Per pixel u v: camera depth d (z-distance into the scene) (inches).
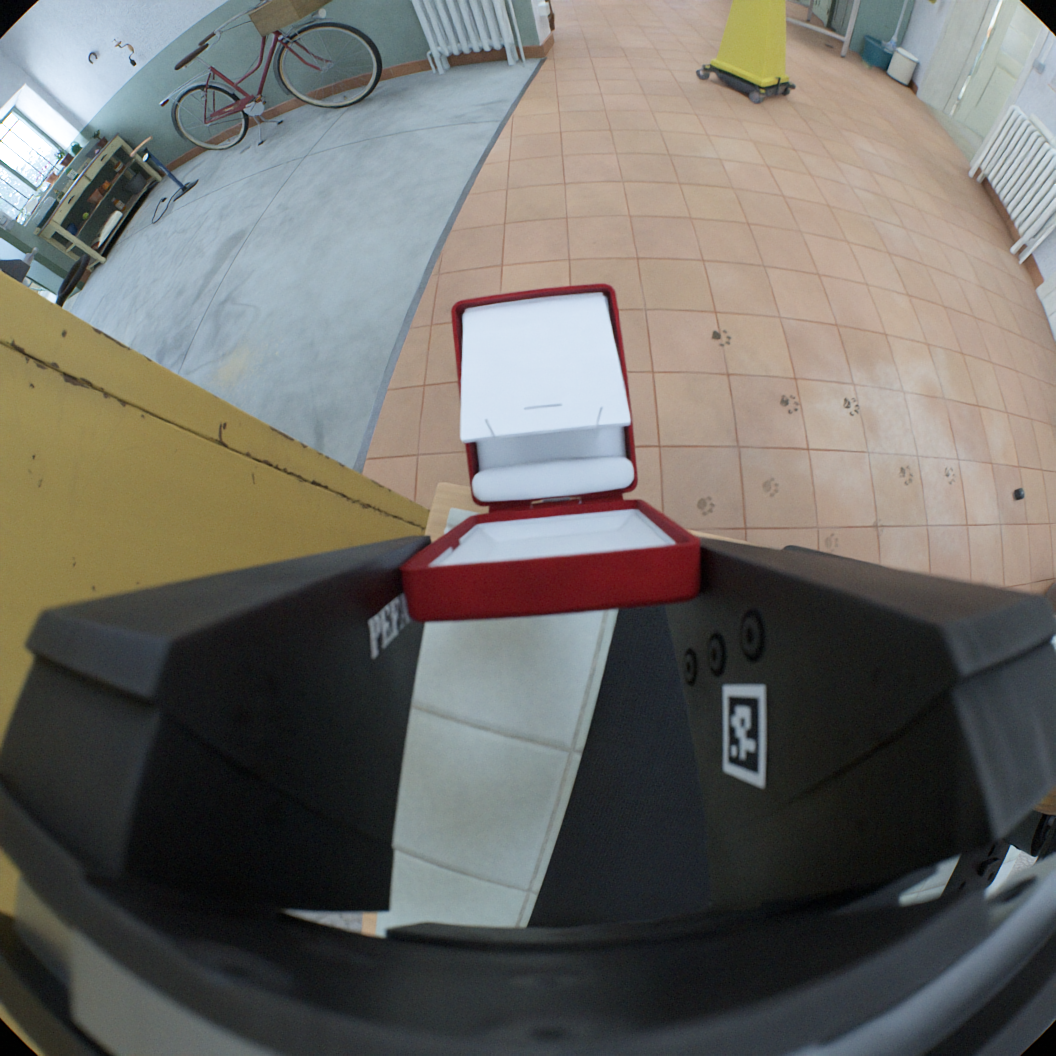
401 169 53.23
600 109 50.00
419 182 51.77
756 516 38.11
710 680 2.96
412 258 48.81
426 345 46.09
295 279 52.16
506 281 45.92
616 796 7.86
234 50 41.30
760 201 43.02
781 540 37.39
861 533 35.98
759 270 41.59
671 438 40.44
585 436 6.31
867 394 37.63
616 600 3.23
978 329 35.25
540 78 54.25
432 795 8.47
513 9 42.89
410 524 17.40
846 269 39.87
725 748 2.53
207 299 56.20
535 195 47.79
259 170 63.17
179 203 70.33
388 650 3.03
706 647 3.09
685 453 40.03
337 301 49.67
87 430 4.25
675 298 42.54
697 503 39.20
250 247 56.51
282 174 60.30
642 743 7.97
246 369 50.76
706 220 43.59
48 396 3.34
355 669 2.41
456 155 51.88
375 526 14.67
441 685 8.82
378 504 14.59
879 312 38.46
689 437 40.18
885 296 38.54
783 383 39.40
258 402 49.25
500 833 8.12
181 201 70.31
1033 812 3.61
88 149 48.07
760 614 2.27
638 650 8.27
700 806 7.53
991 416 33.81
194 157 78.19
